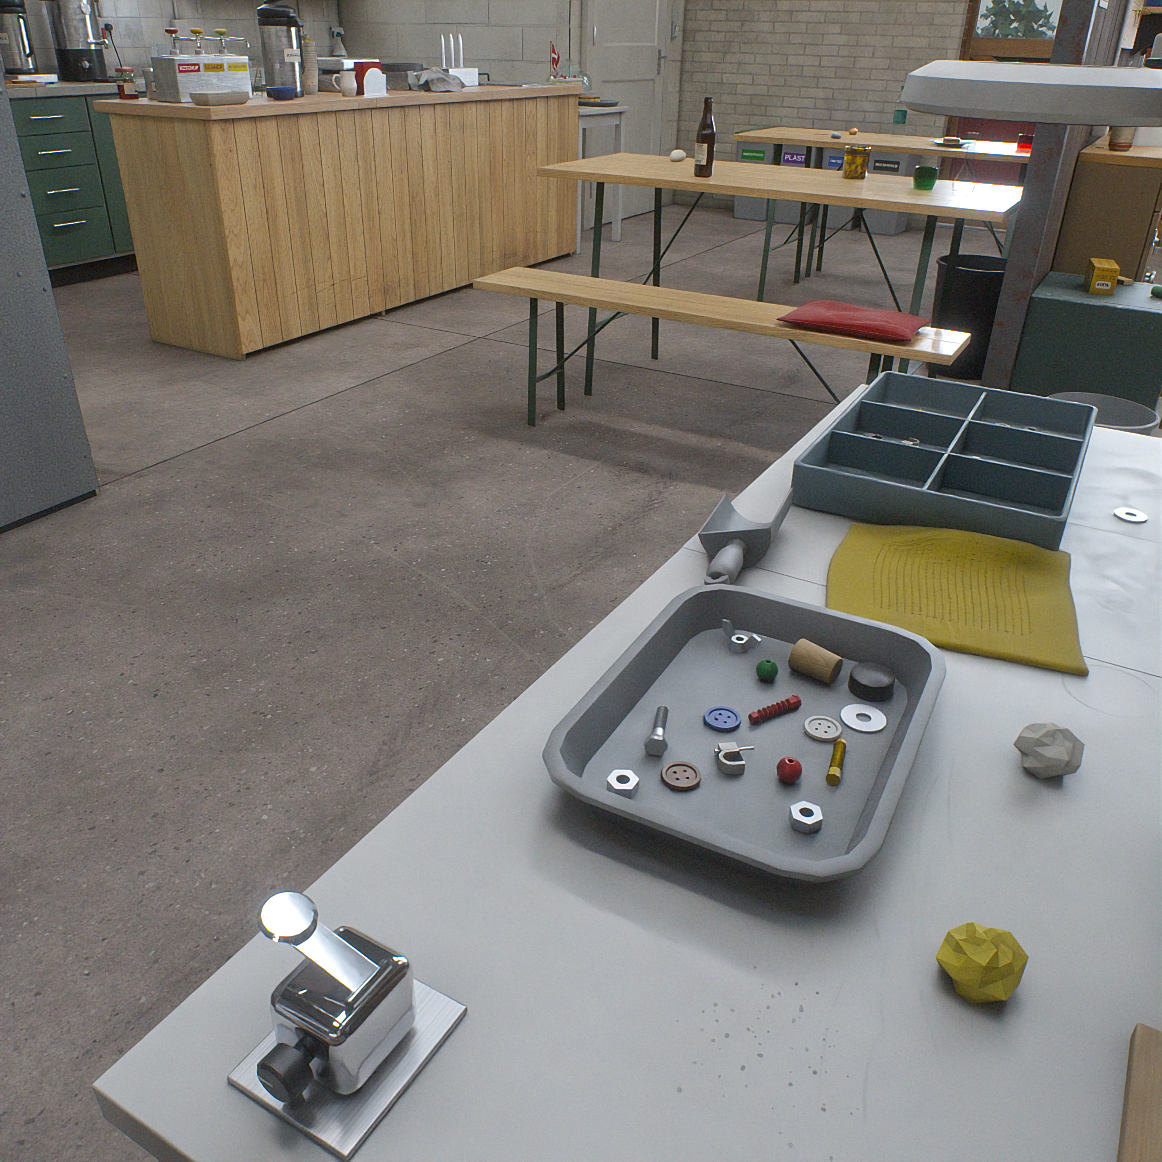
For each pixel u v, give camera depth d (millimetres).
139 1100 419
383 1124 413
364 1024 406
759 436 3216
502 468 2938
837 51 6615
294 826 1605
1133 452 1118
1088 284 2775
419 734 1823
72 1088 1196
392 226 4347
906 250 6158
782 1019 461
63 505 2636
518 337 4202
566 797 594
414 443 3102
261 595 2256
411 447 3072
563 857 550
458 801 589
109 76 5272
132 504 2671
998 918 517
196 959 1370
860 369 3895
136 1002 1307
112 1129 1153
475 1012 462
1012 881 540
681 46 7102
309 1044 406
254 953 488
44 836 1571
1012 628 767
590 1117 417
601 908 519
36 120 4503
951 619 777
